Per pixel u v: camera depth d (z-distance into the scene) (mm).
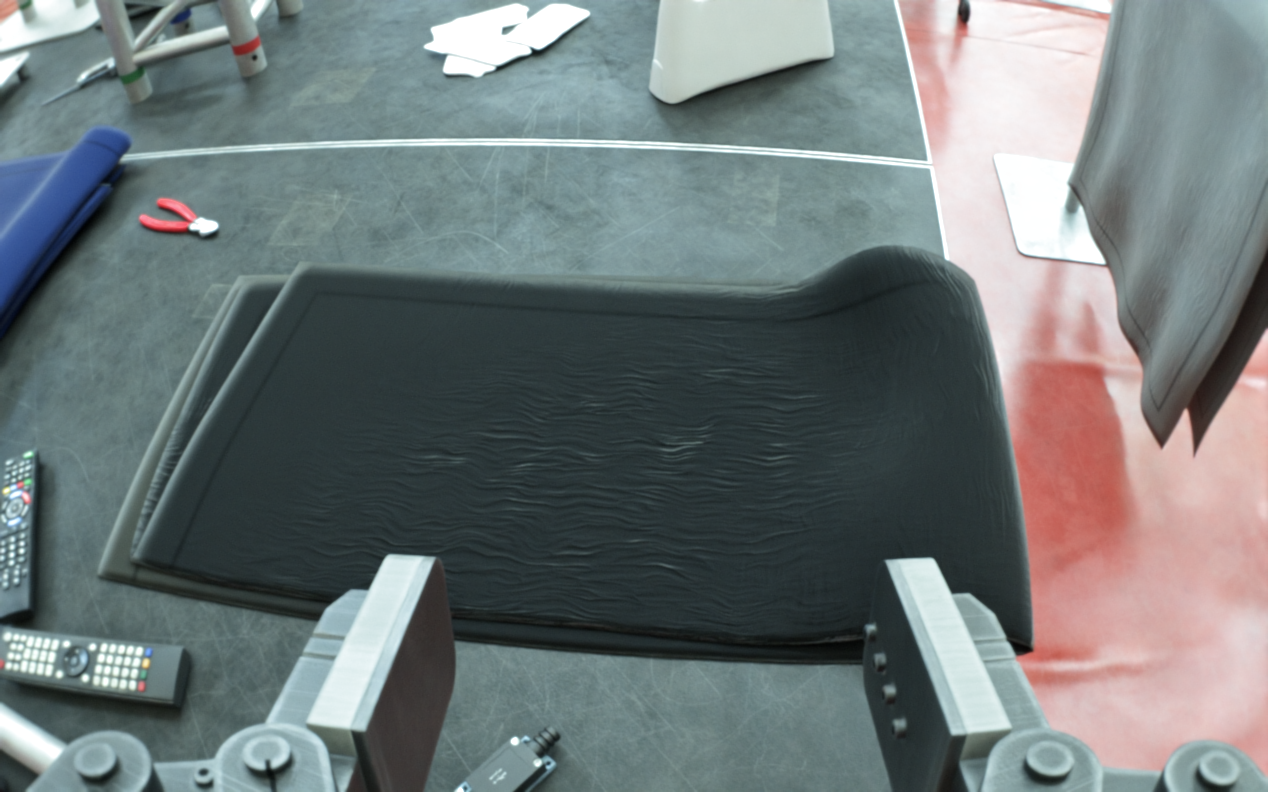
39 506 723
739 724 579
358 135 1122
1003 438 680
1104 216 1568
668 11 1040
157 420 794
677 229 941
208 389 806
